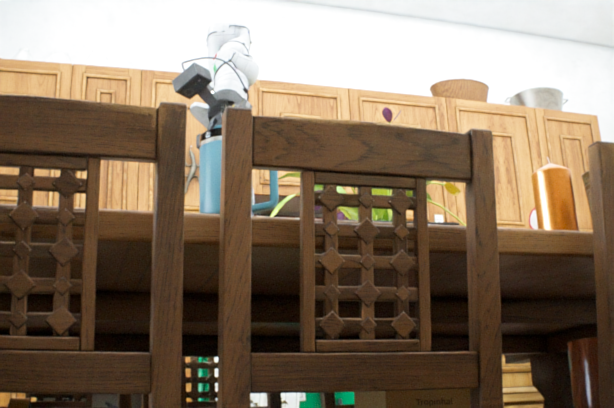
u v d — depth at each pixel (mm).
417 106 4339
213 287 1354
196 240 1070
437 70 4879
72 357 941
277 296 1433
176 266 992
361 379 1039
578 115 4655
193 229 1072
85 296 961
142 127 1015
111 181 3730
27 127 973
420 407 2062
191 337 1877
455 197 4248
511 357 2312
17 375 919
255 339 1920
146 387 959
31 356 927
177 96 3957
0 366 915
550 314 1584
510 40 5121
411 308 1501
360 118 4210
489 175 1143
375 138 1105
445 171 1128
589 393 1418
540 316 1576
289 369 1014
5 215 953
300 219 1068
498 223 4265
